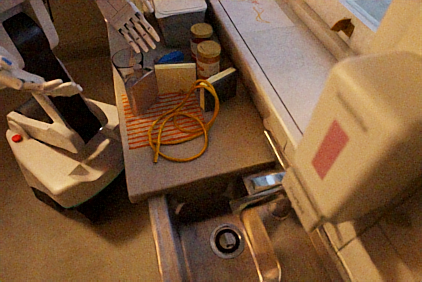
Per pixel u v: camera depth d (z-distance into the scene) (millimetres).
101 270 1357
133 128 747
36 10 896
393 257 395
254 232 673
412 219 347
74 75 2224
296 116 610
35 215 1521
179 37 1008
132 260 1387
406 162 257
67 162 1287
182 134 737
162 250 582
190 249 702
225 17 854
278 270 570
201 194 767
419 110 235
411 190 341
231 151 707
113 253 1406
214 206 773
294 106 629
